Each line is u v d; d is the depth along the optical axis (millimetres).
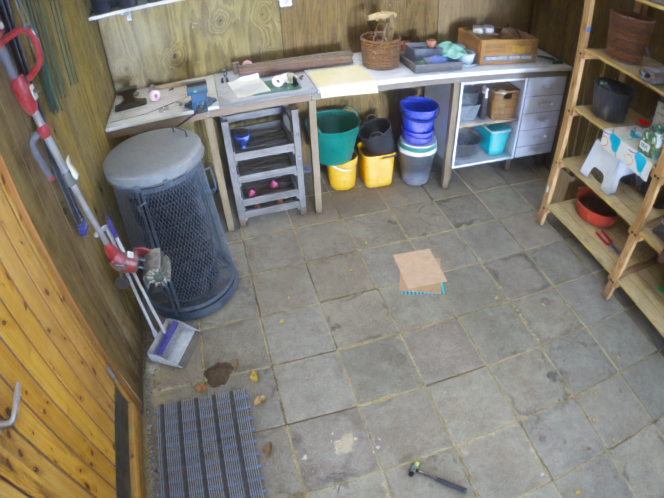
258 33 2936
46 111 1571
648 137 1976
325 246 3036
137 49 2763
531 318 2478
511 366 2246
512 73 2988
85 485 1244
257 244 3080
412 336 2444
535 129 3372
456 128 3173
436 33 3261
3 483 827
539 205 3290
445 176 3422
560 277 2709
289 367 2327
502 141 3429
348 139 3145
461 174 3638
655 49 2232
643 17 2239
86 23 2281
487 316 2516
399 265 2864
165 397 2197
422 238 3055
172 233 2307
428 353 2352
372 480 1843
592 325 2395
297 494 1811
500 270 2789
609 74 2693
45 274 1401
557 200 3183
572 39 2948
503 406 2072
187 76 2986
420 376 2247
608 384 2084
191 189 2284
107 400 1702
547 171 3650
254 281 2817
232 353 2406
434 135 3408
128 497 1583
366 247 3011
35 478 950
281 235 3142
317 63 2923
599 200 2929
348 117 3342
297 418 2100
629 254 2279
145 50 2784
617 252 2557
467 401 2114
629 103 2221
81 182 1912
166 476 1845
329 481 1850
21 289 1199
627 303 2492
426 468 1869
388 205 3352
